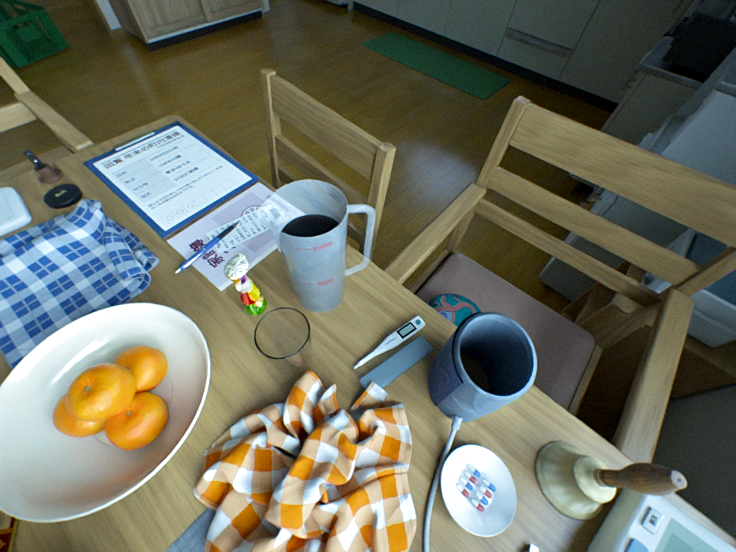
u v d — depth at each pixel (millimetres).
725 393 765
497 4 2261
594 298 1082
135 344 451
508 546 364
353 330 502
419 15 2667
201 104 2083
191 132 763
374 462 400
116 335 446
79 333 423
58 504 328
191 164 698
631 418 503
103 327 437
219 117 2010
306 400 413
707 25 1115
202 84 2221
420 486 392
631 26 1889
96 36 2552
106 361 439
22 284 507
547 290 1393
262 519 363
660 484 278
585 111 2245
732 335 714
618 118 1410
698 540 327
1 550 333
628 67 2002
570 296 1336
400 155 1877
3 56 2181
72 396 343
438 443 419
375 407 434
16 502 318
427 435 423
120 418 369
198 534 357
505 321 380
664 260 639
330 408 434
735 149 760
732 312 687
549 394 717
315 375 437
